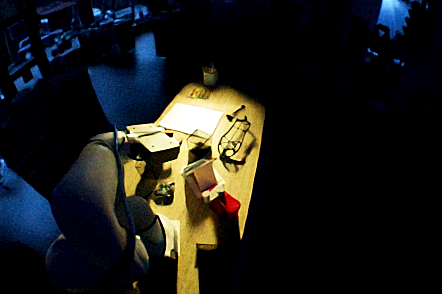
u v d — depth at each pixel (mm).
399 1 7540
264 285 1048
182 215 590
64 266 114
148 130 459
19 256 551
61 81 1333
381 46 2120
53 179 1324
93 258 123
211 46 3400
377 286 870
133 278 149
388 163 1937
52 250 126
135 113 2450
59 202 115
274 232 1387
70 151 1553
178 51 3619
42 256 811
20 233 845
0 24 1216
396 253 952
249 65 3505
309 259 1188
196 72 3424
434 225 1136
